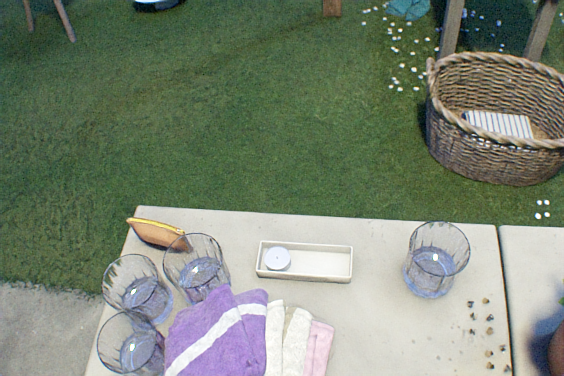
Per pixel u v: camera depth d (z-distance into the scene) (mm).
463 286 601
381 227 670
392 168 1389
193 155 1488
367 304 600
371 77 1648
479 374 526
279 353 502
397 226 668
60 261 1284
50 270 1267
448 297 594
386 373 542
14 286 1233
